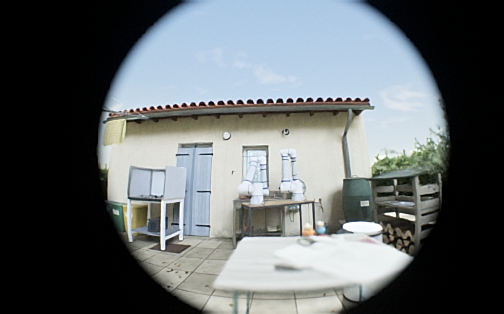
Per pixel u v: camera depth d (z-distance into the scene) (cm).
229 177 330.6
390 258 62.9
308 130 349.3
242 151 346.8
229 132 352.3
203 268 180.9
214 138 350.0
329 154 336.6
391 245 164.2
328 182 323.9
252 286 52.7
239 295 132.1
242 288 51.7
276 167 333.0
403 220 188.4
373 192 208.1
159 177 306.2
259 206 199.1
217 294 131.0
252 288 51.7
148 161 342.0
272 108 309.5
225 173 332.6
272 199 269.0
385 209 204.1
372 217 252.2
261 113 358.2
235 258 76.5
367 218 244.9
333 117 354.7
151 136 355.3
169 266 174.4
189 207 318.7
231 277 58.5
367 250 75.8
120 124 140.4
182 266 179.9
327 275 58.2
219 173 332.9
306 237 93.5
